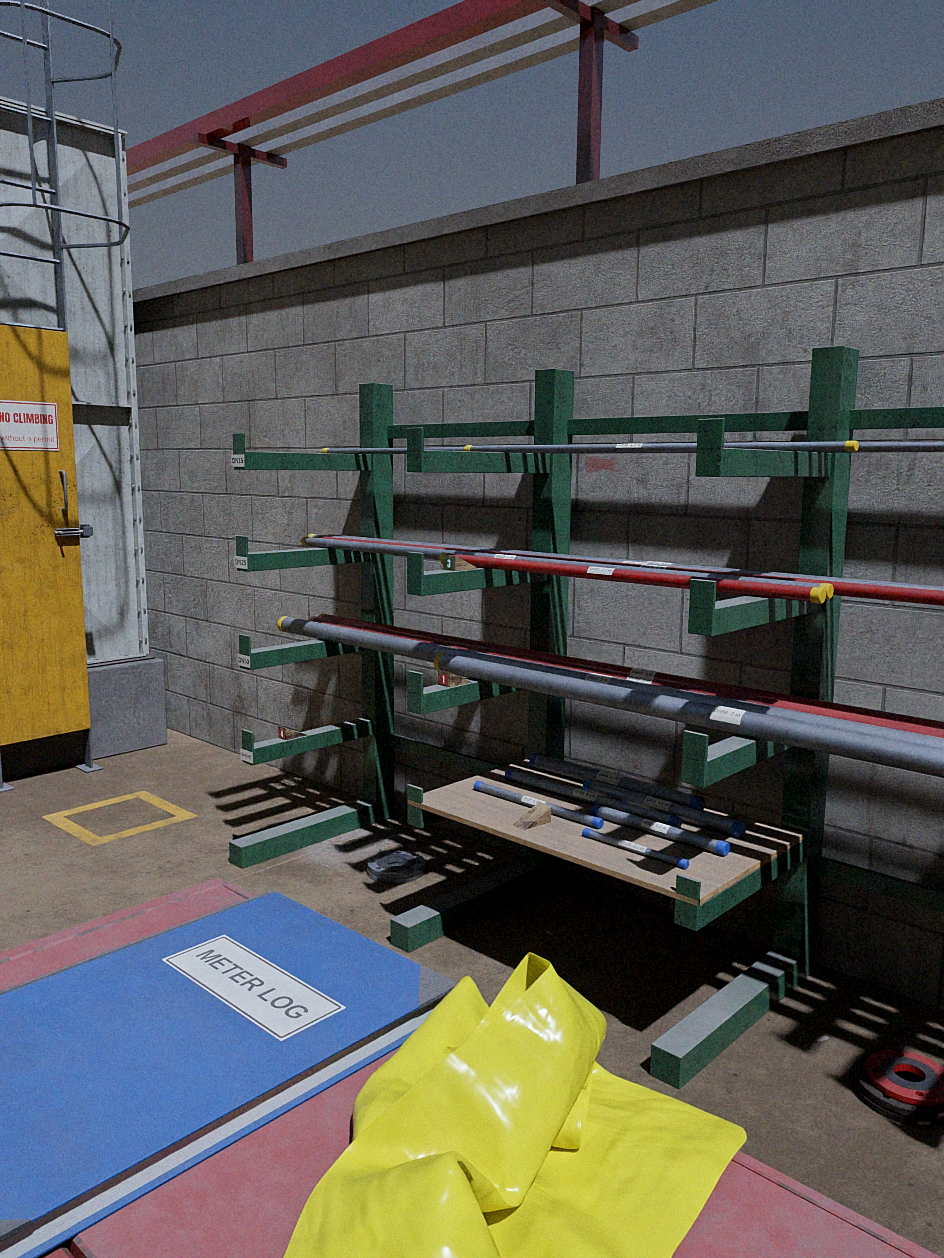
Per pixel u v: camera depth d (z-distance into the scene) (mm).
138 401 4958
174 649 4996
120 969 617
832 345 2509
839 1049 2342
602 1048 2335
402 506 3694
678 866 2328
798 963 2614
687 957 2773
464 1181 382
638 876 2280
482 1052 464
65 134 4255
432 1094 447
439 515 3563
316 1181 463
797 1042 2368
